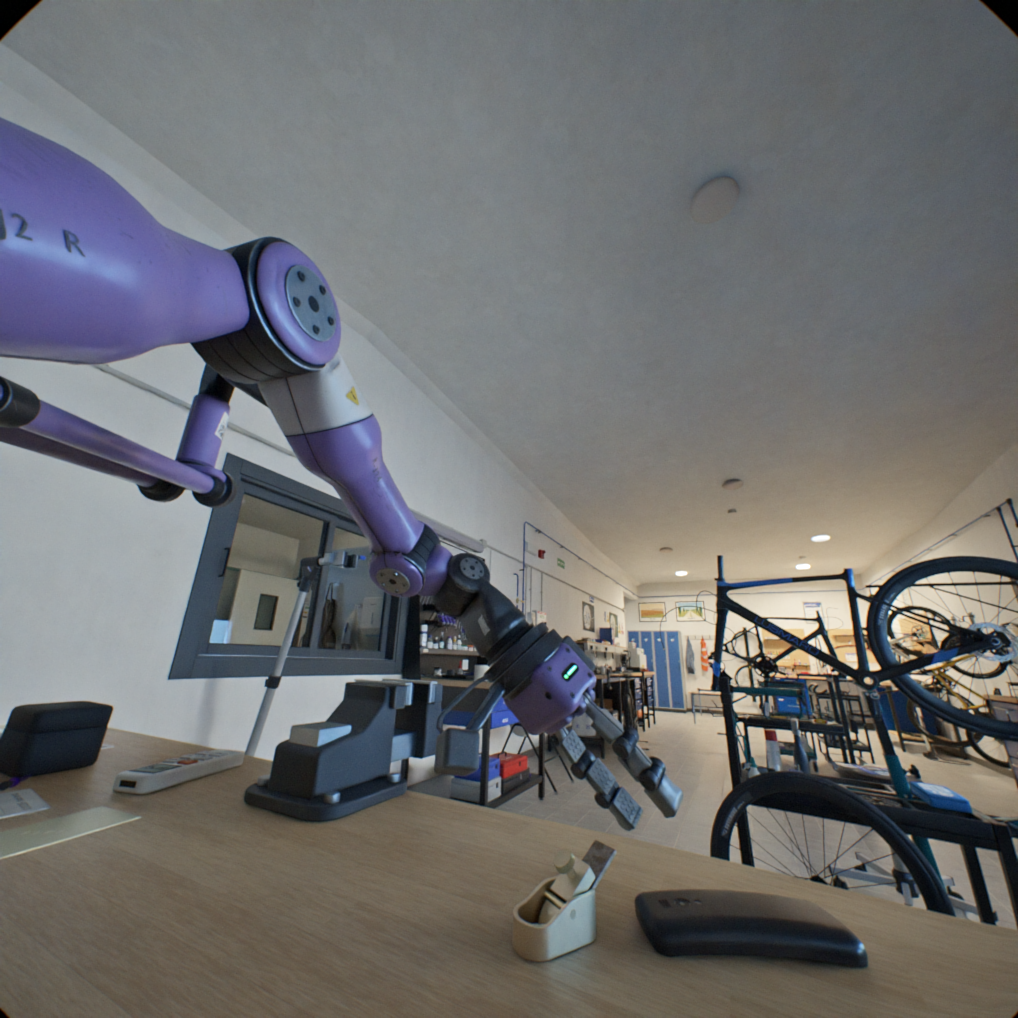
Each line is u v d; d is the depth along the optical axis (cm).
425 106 178.9
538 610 550.3
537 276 271.7
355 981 23.7
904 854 145.4
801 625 941.0
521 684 31.6
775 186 216.4
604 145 196.3
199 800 50.2
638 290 276.6
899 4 154.5
